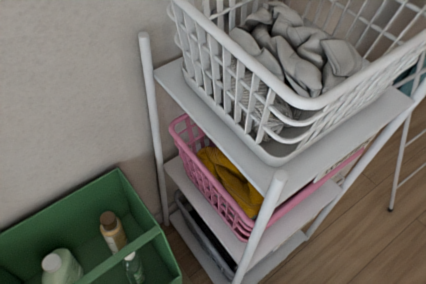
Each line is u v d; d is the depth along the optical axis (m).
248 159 0.684
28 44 0.618
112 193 1.062
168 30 0.796
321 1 0.816
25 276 1.075
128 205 1.180
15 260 0.985
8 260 0.965
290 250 1.433
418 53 0.641
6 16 0.568
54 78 0.695
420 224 1.582
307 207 1.088
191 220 1.235
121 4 0.676
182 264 1.431
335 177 1.529
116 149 0.977
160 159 1.085
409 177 1.572
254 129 0.688
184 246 1.473
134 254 0.944
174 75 0.808
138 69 0.819
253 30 0.741
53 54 0.659
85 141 0.875
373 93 0.700
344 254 1.487
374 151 0.953
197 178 0.982
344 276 1.437
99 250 1.150
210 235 1.347
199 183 1.013
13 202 0.868
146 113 0.951
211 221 1.047
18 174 0.813
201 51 0.613
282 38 0.688
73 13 0.629
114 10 0.675
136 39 0.755
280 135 0.716
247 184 0.946
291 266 1.447
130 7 0.693
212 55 0.584
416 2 1.679
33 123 0.739
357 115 0.760
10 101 0.672
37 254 1.033
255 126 0.683
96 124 0.857
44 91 0.702
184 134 1.157
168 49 0.837
